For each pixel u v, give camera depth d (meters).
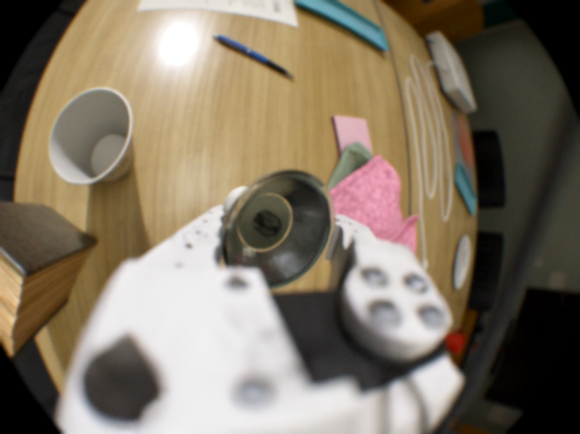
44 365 0.447
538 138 1.012
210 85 0.241
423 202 0.468
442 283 0.558
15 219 0.073
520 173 1.283
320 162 0.320
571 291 0.613
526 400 0.592
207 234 0.067
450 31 1.025
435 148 0.503
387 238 0.353
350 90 0.352
